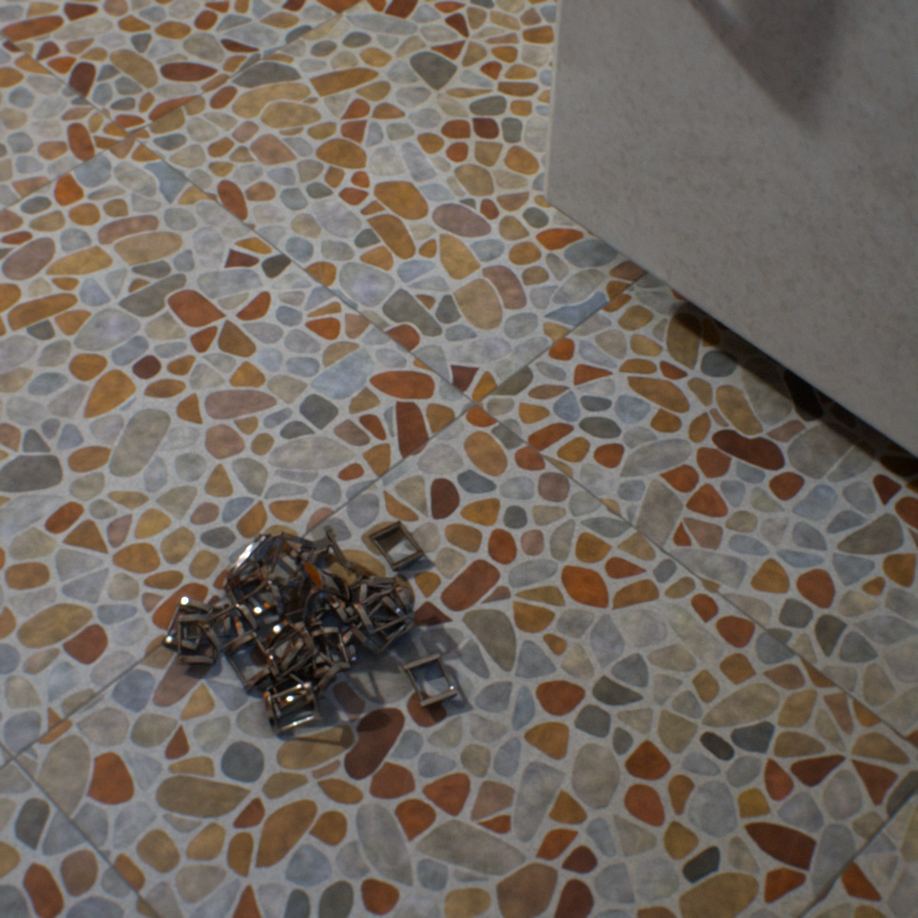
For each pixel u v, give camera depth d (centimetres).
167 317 123.0
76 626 106.1
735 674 104.8
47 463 114.3
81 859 96.3
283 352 121.0
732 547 110.9
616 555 110.3
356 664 104.7
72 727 101.6
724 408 118.4
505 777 100.0
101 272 125.8
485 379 119.7
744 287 109.3
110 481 113.4
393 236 128.7
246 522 111.5
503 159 134.5
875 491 114.0
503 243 128.5
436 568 109.4
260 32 144.2
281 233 128.7
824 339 106.3
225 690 103.4
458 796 99.2
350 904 94.8
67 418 116.8
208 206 130.5
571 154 114.8
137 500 112.5
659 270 115.1
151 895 95.0
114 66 141.0
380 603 104.8
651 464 115.1
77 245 127.5
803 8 91.3
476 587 108.5
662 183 109.3
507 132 136.5
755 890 95.8
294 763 100.3
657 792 99.6
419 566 109.5
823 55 92.2
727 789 99.8
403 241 128.4
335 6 146.6
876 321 101.7
